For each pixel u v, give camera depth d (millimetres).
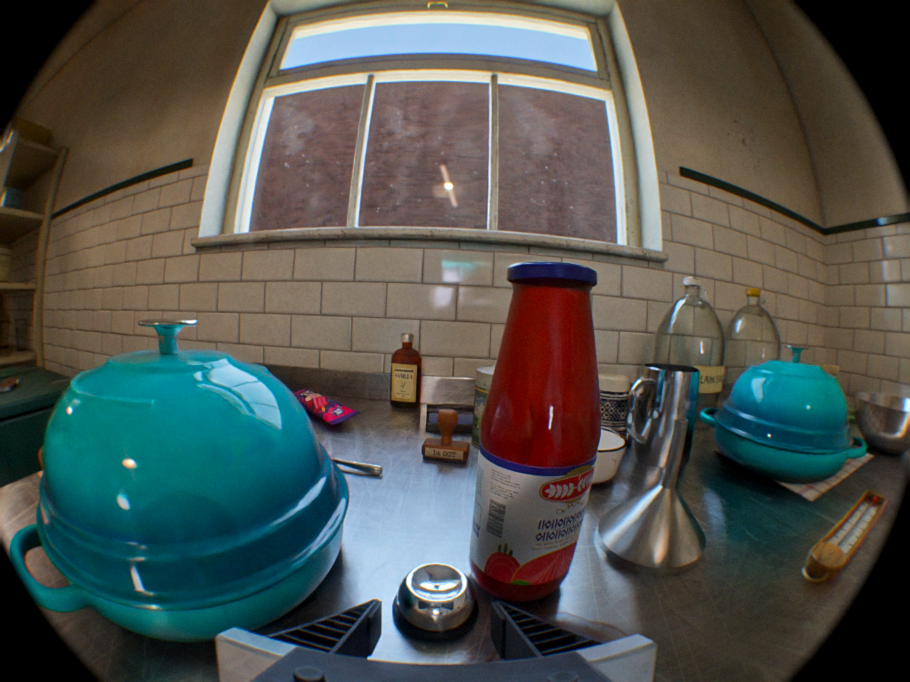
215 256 734
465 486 364
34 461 393
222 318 744
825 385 249
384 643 145
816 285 680
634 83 702
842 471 229
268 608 127
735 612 121
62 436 93
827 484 220
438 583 177
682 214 693
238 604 113
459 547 251
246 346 747
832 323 660
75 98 703
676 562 187
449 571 185
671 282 705
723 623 116
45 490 87
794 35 415
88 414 106
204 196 726
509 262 715
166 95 704
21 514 99
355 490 337
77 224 745
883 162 275
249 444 156
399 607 164
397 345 735
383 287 727
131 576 84
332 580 196
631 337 718
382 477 374
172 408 135
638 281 708
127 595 77
